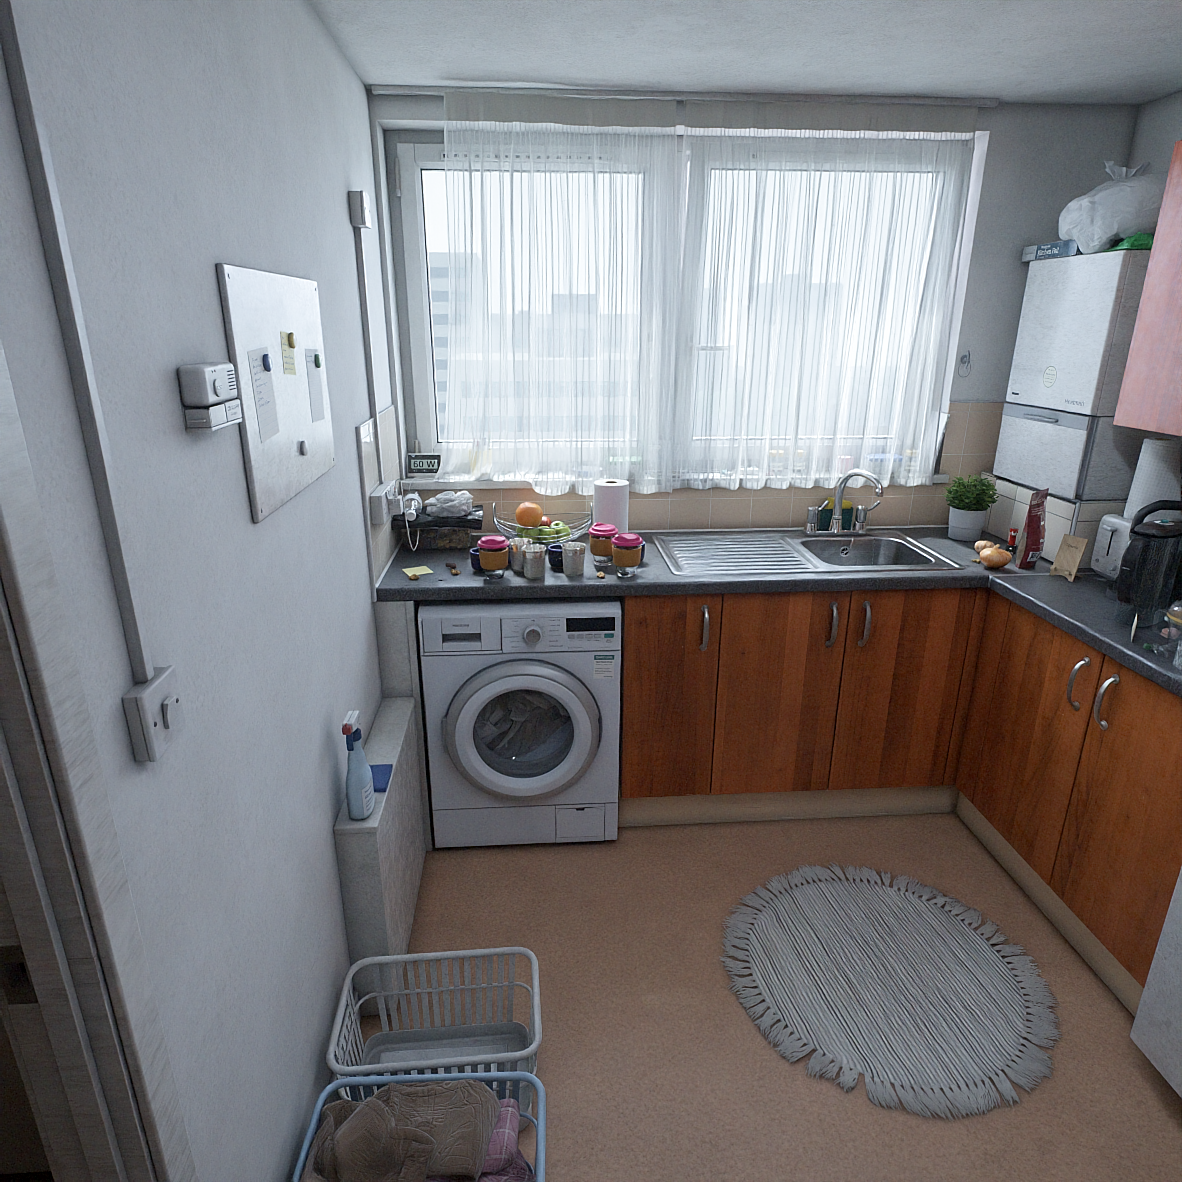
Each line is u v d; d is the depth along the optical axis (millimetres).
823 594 2396
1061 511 2466
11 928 790
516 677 2321
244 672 1250
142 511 932
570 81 2289
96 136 850
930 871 2477
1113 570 2295
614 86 2336
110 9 886
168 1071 934
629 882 2426
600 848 2583
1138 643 1883
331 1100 1661
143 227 951
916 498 2916
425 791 2494
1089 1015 1963
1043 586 2289
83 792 772
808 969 2095
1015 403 2726
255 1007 1264
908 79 2265
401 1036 1870
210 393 1052
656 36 1927
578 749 2416
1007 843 2472
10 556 674
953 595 2429
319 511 1718
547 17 1808
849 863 2513
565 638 2336
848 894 2369
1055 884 2156
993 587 2371
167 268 1012
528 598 2380
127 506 898
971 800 2563
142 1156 905
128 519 899
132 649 892
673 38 1941
